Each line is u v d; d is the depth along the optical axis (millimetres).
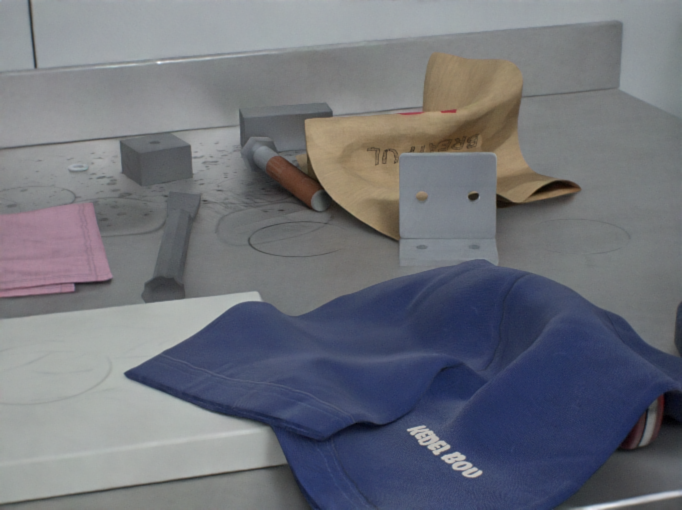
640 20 1285
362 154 973
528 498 592
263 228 936
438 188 885
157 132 1167
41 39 1130
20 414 641
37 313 807
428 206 889
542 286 708
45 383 671
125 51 1153
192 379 661
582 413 621
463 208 889
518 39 1236
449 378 680
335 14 1196
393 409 659
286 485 616
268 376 653
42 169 1077
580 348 644
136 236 928
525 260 872
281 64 1179
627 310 794
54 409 645
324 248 899
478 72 1022
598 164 1061
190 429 623
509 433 629
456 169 880
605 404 617
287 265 872
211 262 879
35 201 1003
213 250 900
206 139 1148
